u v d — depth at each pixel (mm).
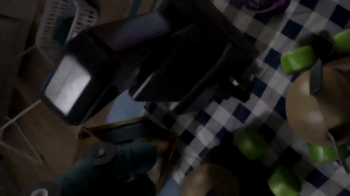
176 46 175
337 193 229
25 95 2176
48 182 84
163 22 191
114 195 99
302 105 163
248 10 259
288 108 176
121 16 1539
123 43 133
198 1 234
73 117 130
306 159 242
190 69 203
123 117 360
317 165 237
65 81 122
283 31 244
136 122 313
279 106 252
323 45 227
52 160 2041
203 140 298
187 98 235
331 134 159
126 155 97
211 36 217
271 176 235
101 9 1620
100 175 91
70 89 123
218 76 227
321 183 236
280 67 248
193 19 226
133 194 101
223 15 264
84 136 255
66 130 1905
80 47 117
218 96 284
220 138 287
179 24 212
